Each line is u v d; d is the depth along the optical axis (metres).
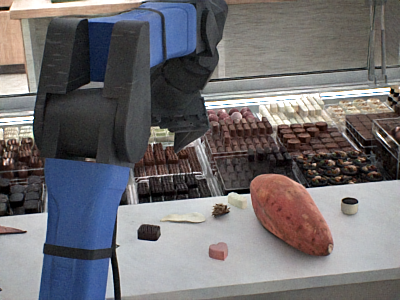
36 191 1.584
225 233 1.222
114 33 0.665
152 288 1.085
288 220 1.145
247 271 1.117
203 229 1.237
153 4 0.838
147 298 1.077
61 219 0.661
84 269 0.655
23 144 1.780
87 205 0.658
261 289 1.097
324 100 2.112
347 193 1.337
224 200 1.329
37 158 1.694
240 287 1.091
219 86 2.149
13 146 1.762
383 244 1.174
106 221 0.679
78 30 0.682
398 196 1.320
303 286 1.105
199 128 1.039
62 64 0.675
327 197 1.326
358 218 1.253
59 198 0.664
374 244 1.175
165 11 0.796
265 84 2.166
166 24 0.787
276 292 1.120
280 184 1.179
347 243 1.181
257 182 1.218
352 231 1.214
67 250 0.656
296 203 1.152
